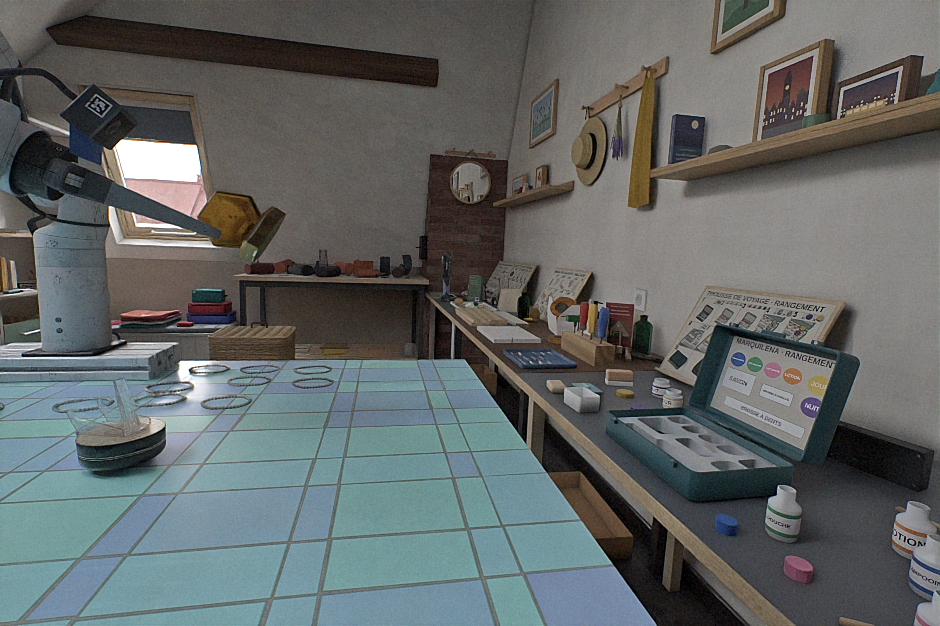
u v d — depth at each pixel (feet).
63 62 9.642
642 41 6.218
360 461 1.672
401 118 11.356
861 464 2.695
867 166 3.362
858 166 3.425
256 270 10.946
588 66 7.785
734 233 4.592
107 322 2.628
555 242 9.097
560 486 7.119
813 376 2.566
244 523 1.279
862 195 3.394
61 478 1.476
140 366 2.519
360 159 11.724
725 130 4.727
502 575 1.114
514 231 11.747
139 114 10.810
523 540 1.252
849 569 1.819
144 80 10.048
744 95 4.490
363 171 11.900
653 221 5.922
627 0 6.603
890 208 3.209
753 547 1.935
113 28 9.322
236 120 10.771
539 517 1.364
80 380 2.453
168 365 2.740
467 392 2.526
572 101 8.397
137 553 1.141
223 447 1.741
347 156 11.631
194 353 11.371
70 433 1.811
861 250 3.396
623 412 3.109
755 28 4.299
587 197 7.760
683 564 5.221
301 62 10.094
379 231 12.871
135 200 1.558
